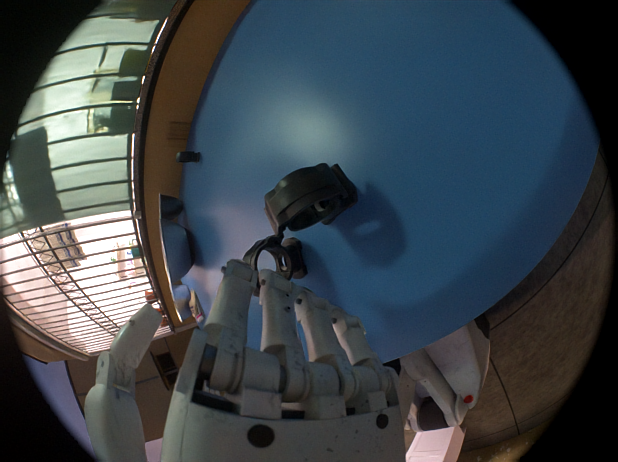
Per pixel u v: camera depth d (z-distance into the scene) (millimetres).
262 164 217
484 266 80
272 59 180
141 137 449
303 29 135
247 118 231
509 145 55
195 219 475
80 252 862
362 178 135
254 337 318
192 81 435
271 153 203
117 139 348
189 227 551
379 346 141
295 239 190
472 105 65
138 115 347
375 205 131
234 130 261
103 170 366
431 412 337
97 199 401
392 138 112
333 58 124
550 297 241
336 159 147
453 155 86
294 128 173
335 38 115
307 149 166
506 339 406
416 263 115
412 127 100
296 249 186
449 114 79
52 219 213
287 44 157
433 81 78
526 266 56
